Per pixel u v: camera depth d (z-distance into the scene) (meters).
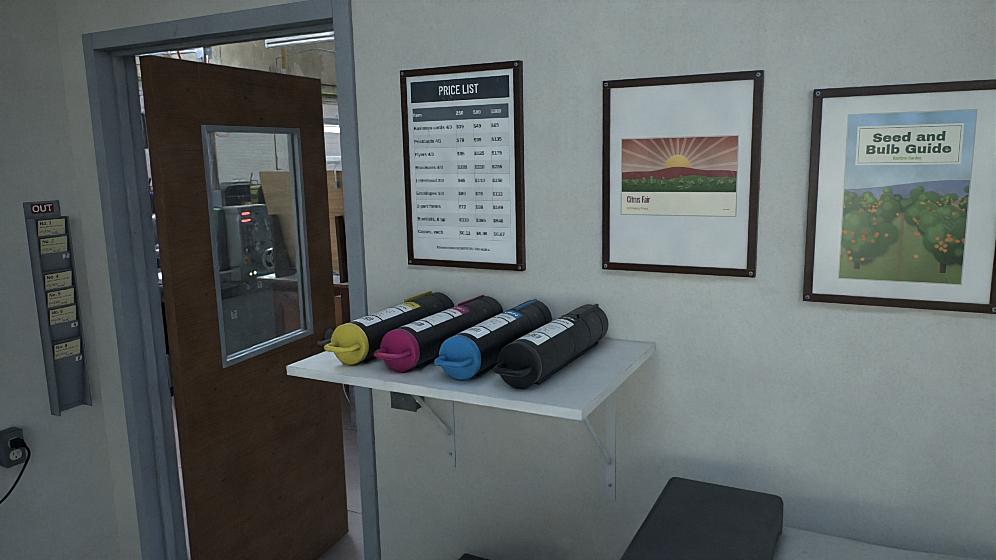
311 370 1.401
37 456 2.292
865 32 1.276
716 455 1.523
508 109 1.596
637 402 1.585
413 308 1.582
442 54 1.665
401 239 1.801
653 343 1.534
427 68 1.668
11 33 2.150
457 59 1.649
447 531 1.885
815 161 1.330
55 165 2.288
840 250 1.338
